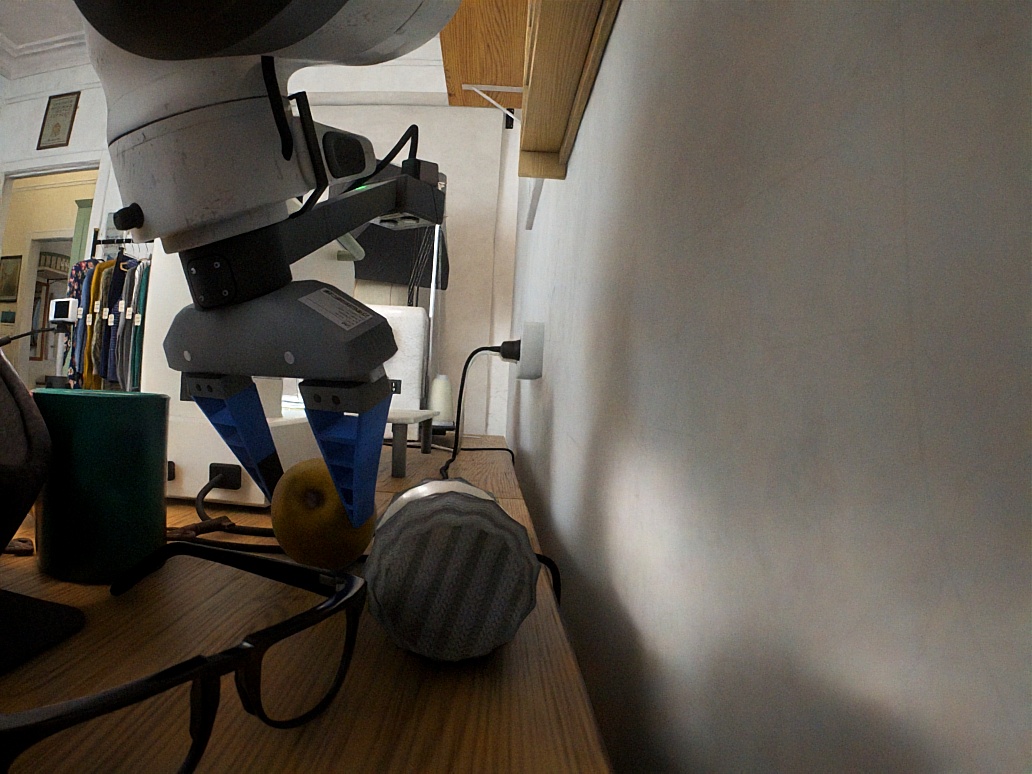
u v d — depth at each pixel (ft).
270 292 0.828
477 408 9.035
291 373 0.808
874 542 0.325
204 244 0.739
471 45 4.152
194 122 0.642
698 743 0.567
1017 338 0.219
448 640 0.648
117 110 0.630
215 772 0.412
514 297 8.145
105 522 0.800
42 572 0.784
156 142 0.636
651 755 0.722
